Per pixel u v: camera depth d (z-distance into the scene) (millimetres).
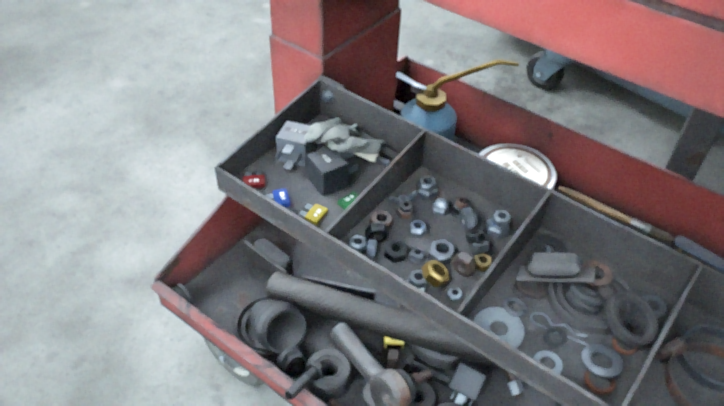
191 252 714
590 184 832
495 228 536
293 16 611
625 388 448
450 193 577
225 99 1208
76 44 1320
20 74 1243
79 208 1005
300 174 588
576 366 459
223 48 1326
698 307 498
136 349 836
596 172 817
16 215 991
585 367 454
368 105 601
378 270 490
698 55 262
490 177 556
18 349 831
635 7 267
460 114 902
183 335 853
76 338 845
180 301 670
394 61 728
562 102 1233
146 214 1000
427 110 832
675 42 265
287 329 673
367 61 682
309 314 710
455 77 801
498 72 1296
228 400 791
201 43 1337
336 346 683
